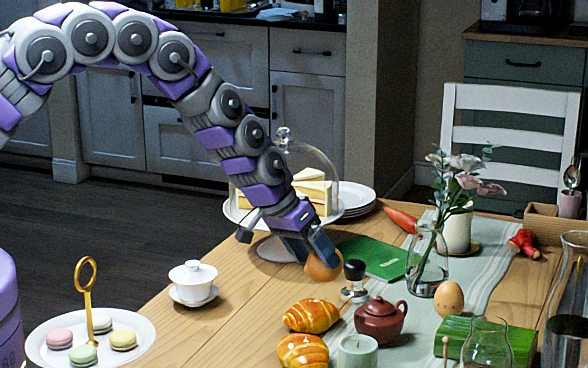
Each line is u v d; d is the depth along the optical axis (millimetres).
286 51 4155
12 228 4231
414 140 4715
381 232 2272
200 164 4527
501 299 1934
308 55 4120
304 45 4112
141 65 1418
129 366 1687
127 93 4564
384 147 4234
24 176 4901
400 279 2022
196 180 4662
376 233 2266
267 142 1575
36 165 5032
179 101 1474
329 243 1631
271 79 4229
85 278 3739
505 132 2863
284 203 1593
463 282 2008
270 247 2130
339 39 4039
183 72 1442
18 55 1317
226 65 4302
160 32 1417
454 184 1891
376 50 3939
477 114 4063
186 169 4568
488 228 2292
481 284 1997
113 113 4635
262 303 1919
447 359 1705
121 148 4686
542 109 2810
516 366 1653
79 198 4592
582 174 4329
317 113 4203
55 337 1434
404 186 4600
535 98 2808
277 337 1786
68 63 1351
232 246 2194
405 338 1779
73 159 4755
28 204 4516
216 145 1531
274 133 4314
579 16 3933
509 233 2261
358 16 3921
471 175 1843
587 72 3817
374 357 1561
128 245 4048
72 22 1339
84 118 4705
